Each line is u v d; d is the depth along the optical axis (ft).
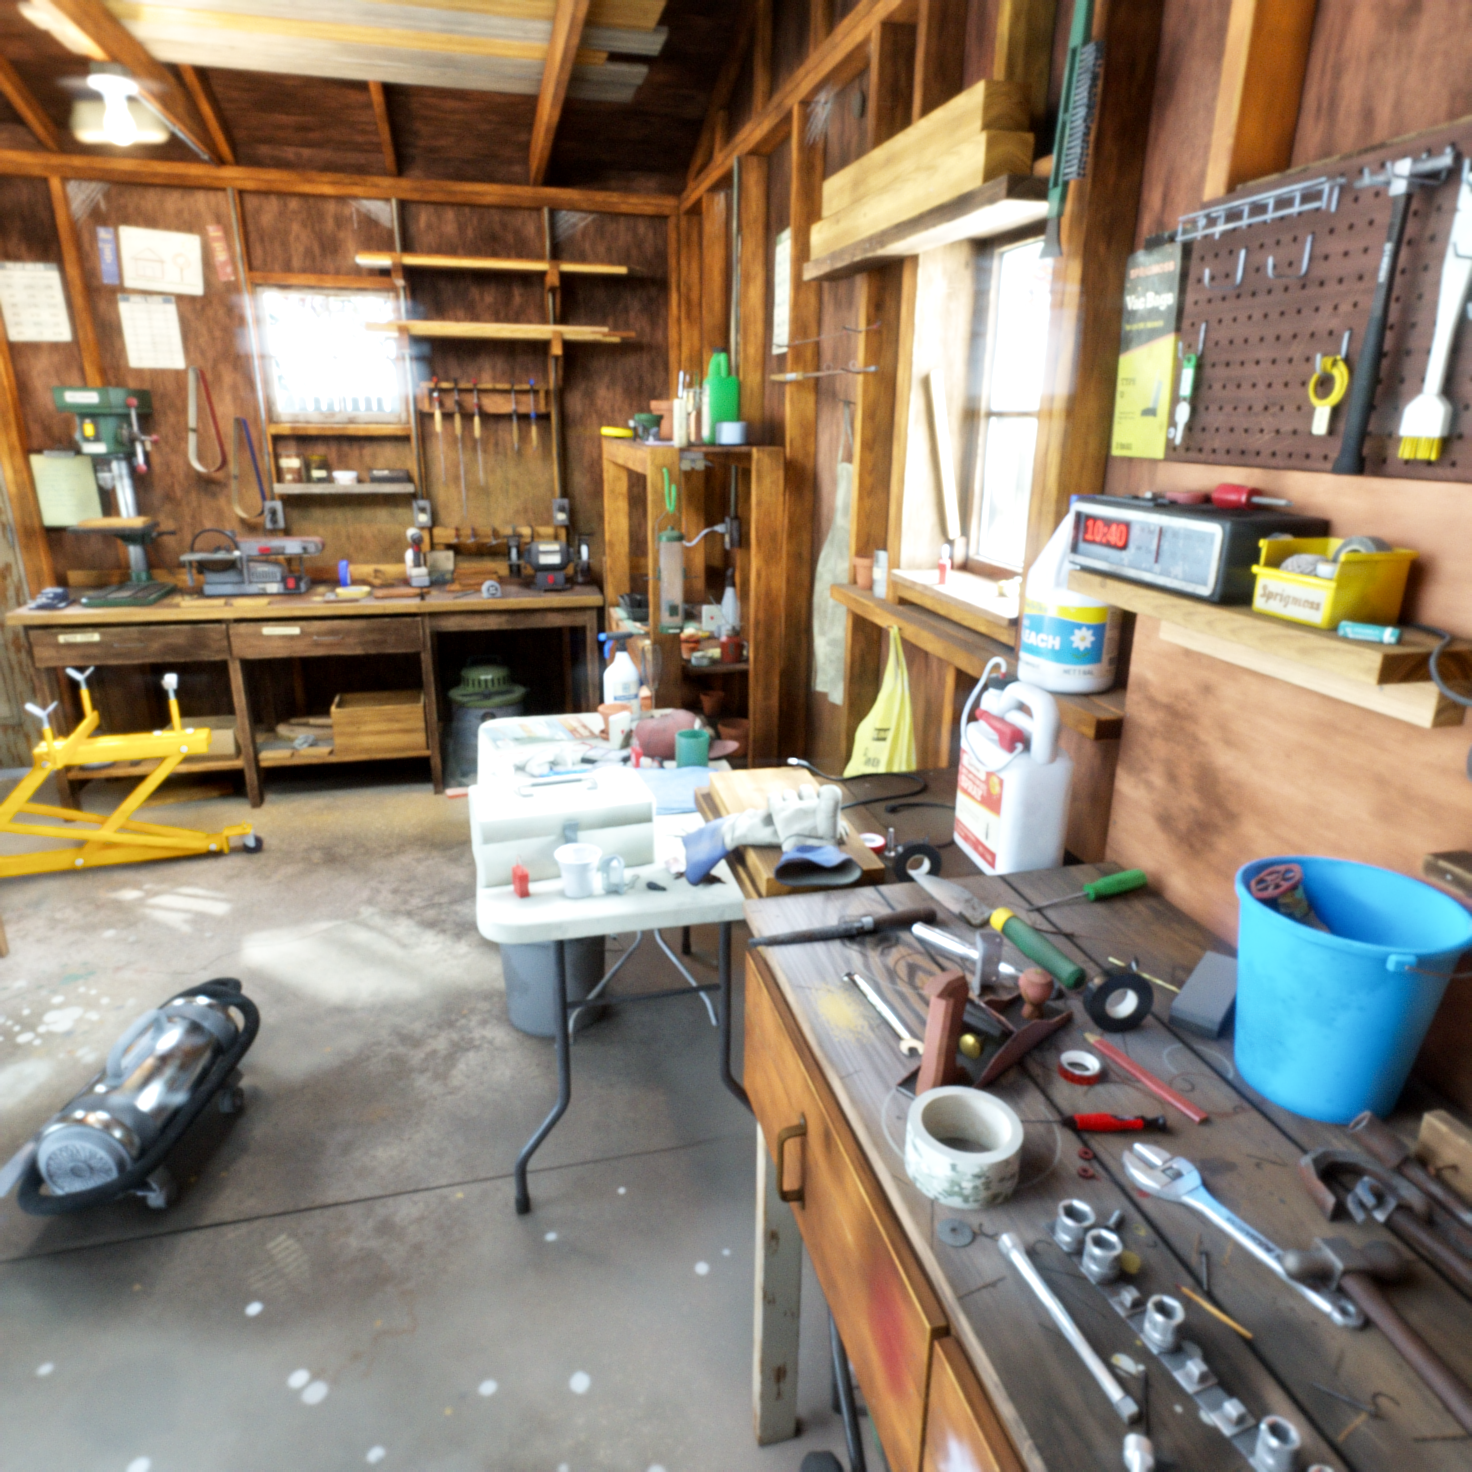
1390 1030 2.959
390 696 14.267
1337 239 3.467
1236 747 4.070
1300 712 3.736
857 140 8.418
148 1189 6.670
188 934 10.252
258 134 12.900
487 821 5.880
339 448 14.406
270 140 13.036
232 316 13.609
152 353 13.511
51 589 12.627
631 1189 6.960
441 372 14.424
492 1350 5.776
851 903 4.476
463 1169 7.131
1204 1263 2.595
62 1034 8.624
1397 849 3.371
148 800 13.528
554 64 9.289
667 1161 7.221
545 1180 7.034
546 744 8.567
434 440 14.674
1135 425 4.903
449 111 12.663
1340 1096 3.076
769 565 9.781
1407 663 2.910
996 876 4.755
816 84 8.513
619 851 6.232
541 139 11.436
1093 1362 2.295
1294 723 3.767
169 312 13.417
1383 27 3.603
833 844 4.870
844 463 8.869
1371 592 3.154
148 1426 5.351
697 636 10.418
